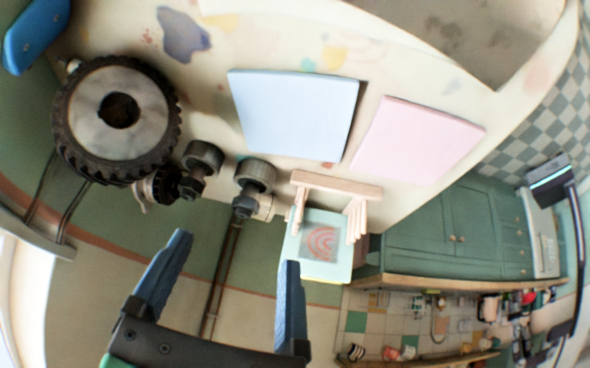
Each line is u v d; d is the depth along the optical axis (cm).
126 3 13.5
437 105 18.4
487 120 17.8
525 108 14.7
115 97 17.5
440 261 107.7
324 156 27.6
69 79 13.3
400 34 13.8
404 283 97.2
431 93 17.5
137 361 5.6
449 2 9.8
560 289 105.2
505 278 102.8
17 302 19.7
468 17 10.1
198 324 122.9
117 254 47.4
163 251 11.2
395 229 113.8
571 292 84.8
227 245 158.6
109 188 42.3
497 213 125.1
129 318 6.8
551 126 85.8
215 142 31.0
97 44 17.3
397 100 18.7
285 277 12.8
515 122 16.5
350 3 12.0
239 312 137.9
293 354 8.5
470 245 113.2
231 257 152.0
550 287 101.6
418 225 116.8
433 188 30.3
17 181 18.4
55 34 12.0
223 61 19.1
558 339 45.4
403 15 11.8
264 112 22.9
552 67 9.5
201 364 6.5
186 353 6.6
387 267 103.9
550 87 11.2
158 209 65.5
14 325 15.7
